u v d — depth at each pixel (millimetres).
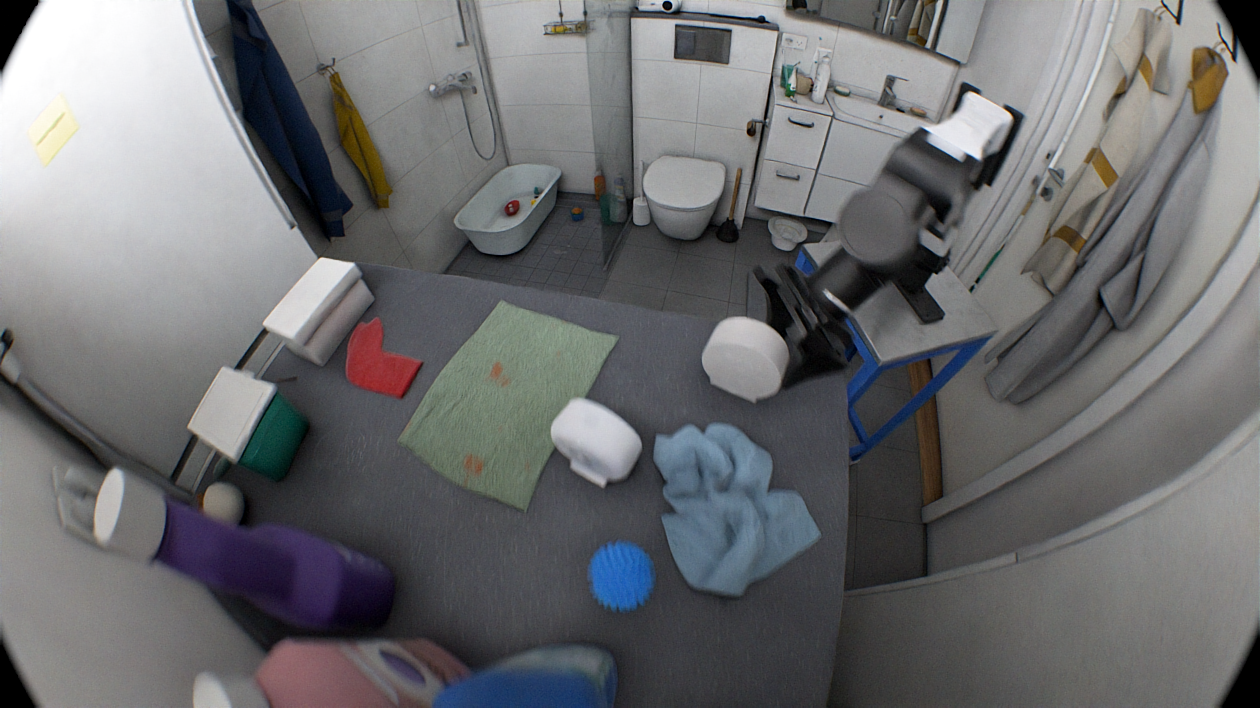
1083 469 523
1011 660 304
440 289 600
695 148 1807
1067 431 590
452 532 378
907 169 259
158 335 352
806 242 2070
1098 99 475
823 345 319
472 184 2016
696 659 303
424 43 1300
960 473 1119
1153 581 130
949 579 537
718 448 391
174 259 359
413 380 495
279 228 559
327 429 449
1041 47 581
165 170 297
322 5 767
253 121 722
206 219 402
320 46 851
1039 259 823
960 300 671
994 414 1011
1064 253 715
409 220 1618
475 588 344
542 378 492
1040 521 621
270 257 556
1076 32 403
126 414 295
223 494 334
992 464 953
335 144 1095
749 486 399
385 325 558
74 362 194
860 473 1281
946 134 256
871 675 636
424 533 375
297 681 122
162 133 267
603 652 286
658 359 508
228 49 546
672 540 371
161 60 204
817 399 467
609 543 374
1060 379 720
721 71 1455
